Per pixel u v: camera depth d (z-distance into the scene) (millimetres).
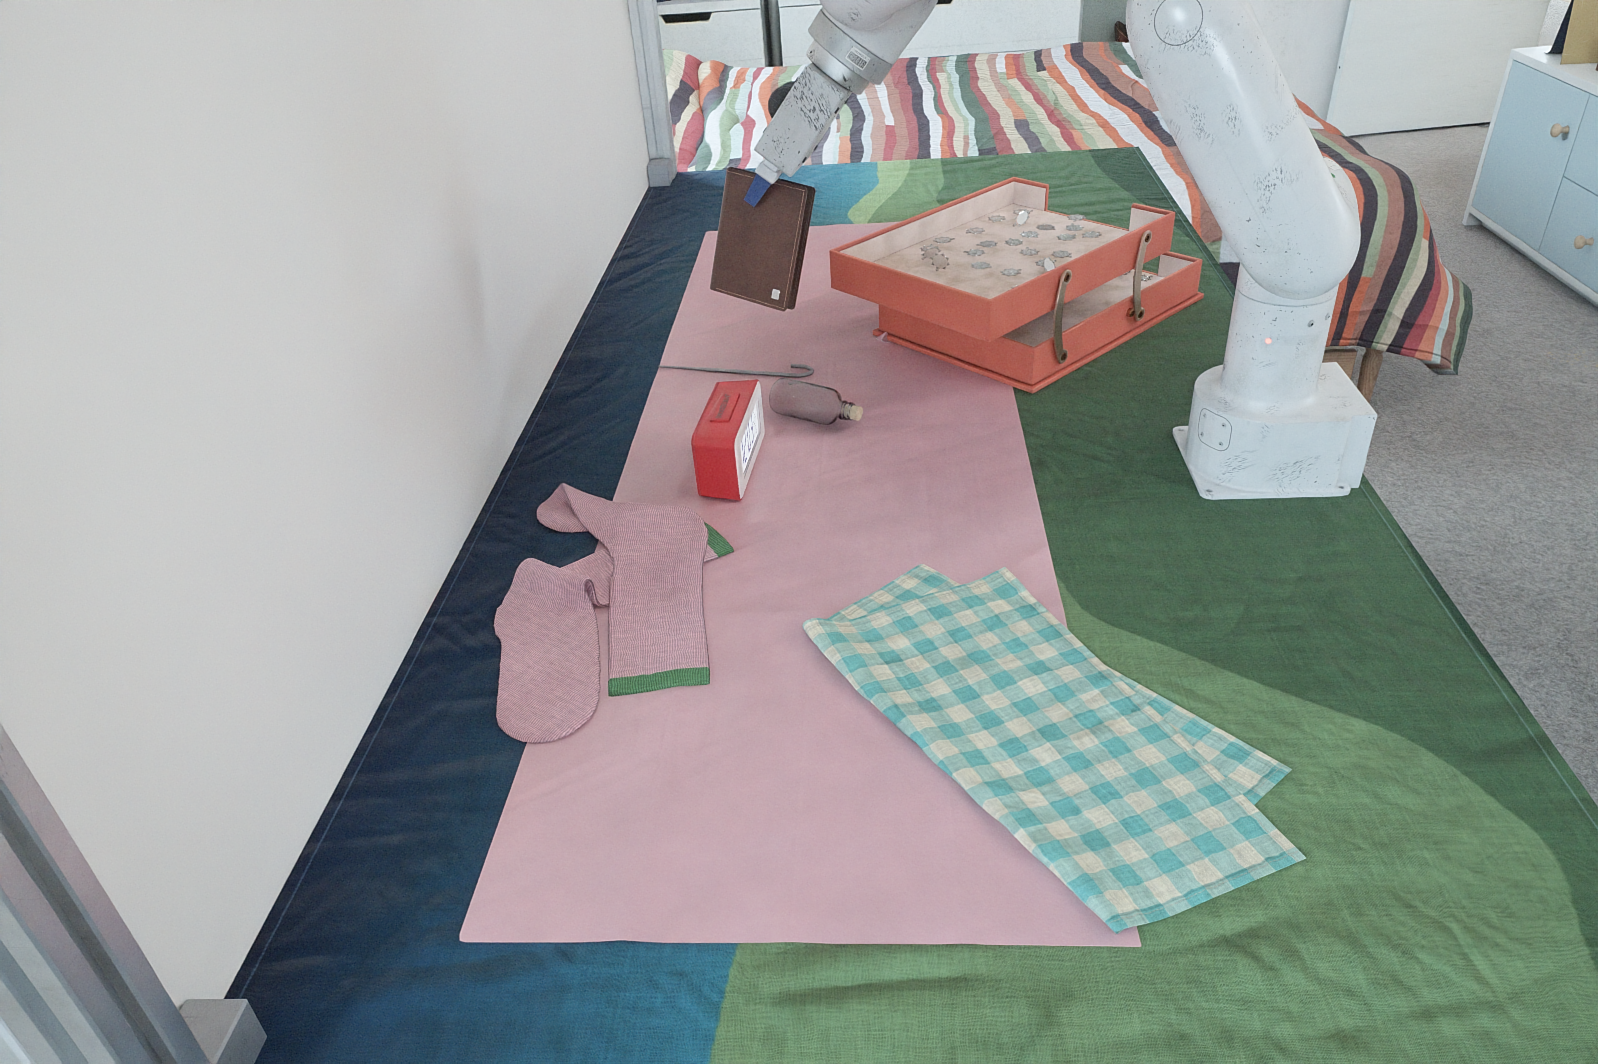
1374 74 4037
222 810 676
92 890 511
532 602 968
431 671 910
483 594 992
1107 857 707
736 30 4267
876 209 1767
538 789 794
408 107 965
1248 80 792
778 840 740
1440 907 670
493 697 879
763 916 693
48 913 485
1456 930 657
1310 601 907
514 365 1219
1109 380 1242
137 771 602
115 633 587
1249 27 783
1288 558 956
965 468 1109
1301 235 833
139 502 608
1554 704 1764
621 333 1440
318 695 789
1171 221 1293
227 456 688
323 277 811
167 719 627
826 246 1644
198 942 652
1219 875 695
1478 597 1984
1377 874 691
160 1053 566
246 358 711
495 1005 657
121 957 529
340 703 820
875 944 673
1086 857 705
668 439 1199
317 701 787
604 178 1637
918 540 1012
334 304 826
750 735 823
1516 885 679
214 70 688
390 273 920
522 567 983
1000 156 1947
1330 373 1061
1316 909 673
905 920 684
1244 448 1016
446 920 709
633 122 1840
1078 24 4214
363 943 699
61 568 551
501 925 702
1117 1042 613
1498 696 807
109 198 592
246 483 708
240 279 708
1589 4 2919
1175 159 2417
